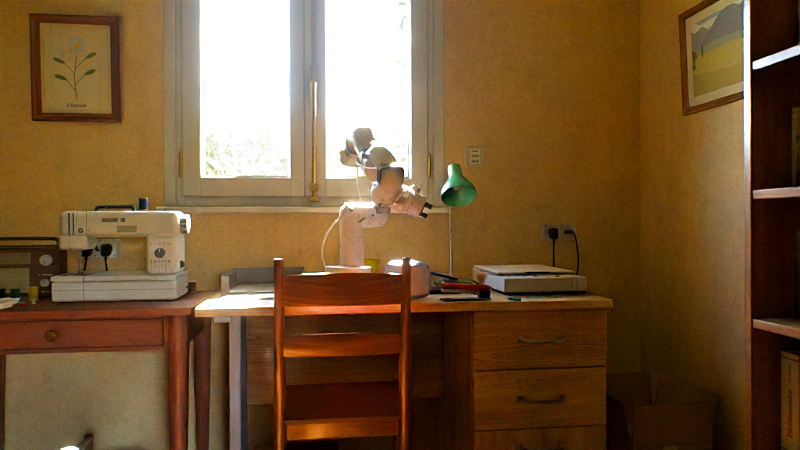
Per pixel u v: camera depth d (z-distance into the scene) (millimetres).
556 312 1799
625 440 1904
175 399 1819
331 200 2329
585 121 2461
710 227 2041
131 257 2234
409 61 2363
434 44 2372
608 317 2474
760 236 1325
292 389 1930
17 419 2184
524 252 2428
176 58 2255
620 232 2481
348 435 1666
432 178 2380
